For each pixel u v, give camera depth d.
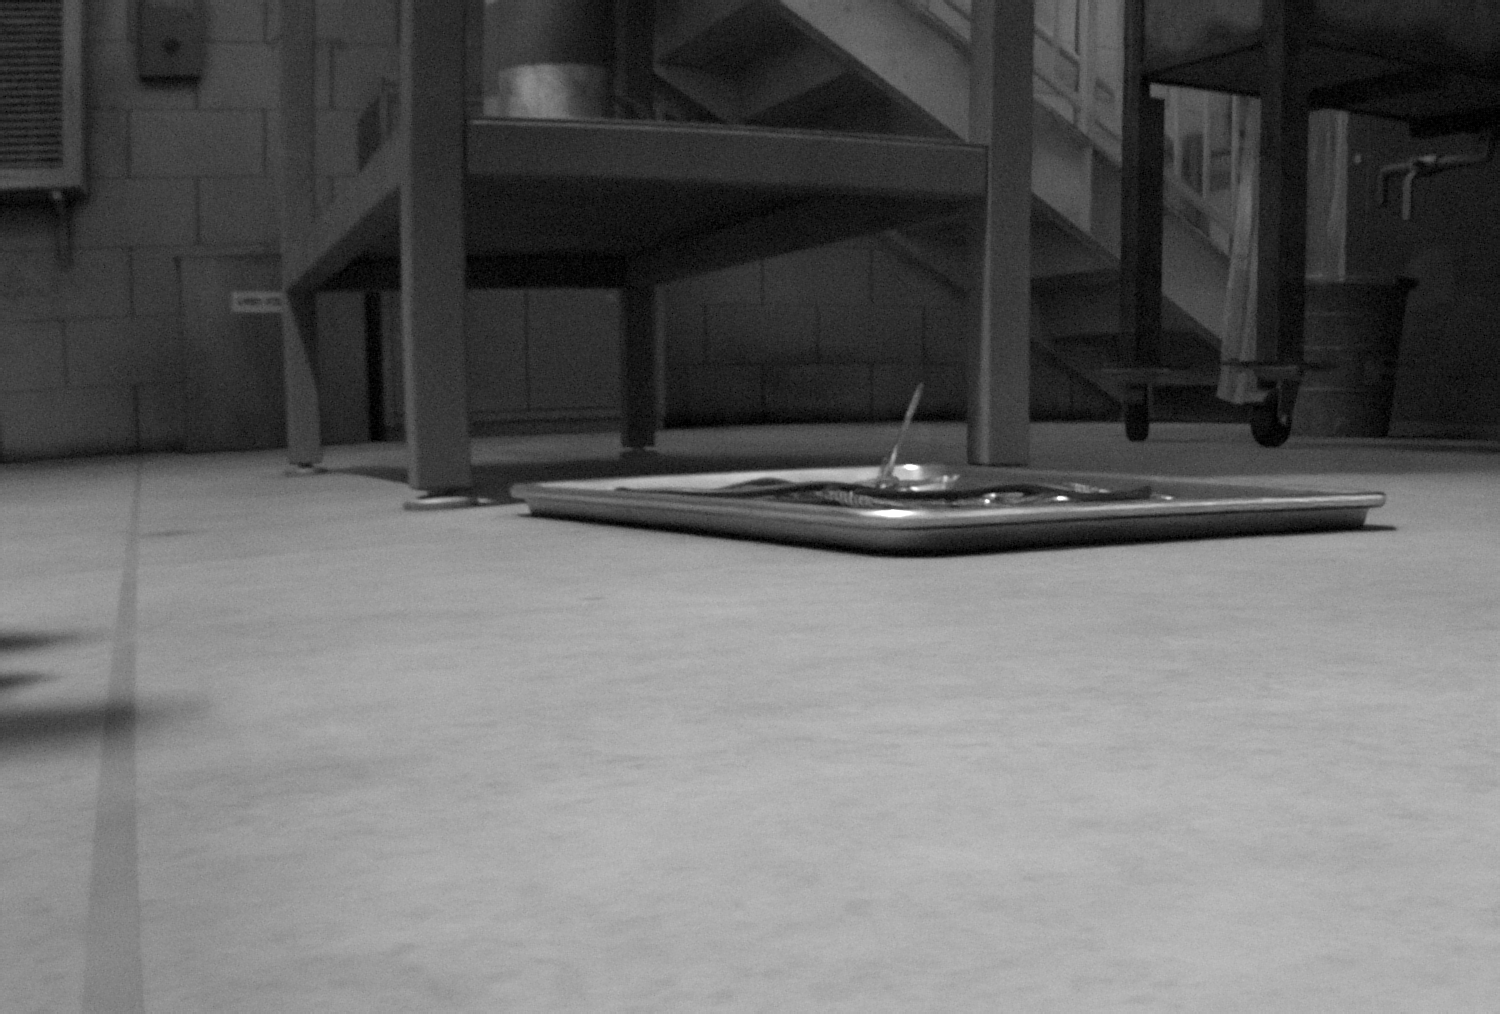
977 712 0.306
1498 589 0.533
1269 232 2.230
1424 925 0.186
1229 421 6.099
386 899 0.185
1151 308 2.531
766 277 5.401
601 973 0.163
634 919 0.181
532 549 0.656
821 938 0.176
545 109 1.001
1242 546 0.670
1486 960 0.175
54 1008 0.145
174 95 4.138
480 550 0.656
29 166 3.739
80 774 0.246
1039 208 4.751
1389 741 0.287
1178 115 4.915
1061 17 5.828
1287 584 0.532
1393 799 0.245
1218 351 5.609
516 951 0.169
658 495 0.730
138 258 4.188
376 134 3.711
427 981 0.159
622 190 1.262
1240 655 0.380
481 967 0.163
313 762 0.257
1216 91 2.554
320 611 0.459
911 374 5.805
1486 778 0.260
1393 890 0.199
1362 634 0.419
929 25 4.400
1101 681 0.342
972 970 0.168
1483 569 0.598
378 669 0.352
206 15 4.134
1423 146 3.431
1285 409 2.281
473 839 0.212
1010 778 0.253
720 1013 0.154
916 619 0.435
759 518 0.664
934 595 0.489
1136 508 0.668
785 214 1.428
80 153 3.814
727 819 0.225
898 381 5.781
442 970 0.162
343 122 4.458
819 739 0.280
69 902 0.178
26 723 0.289
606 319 4.129
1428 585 0.539
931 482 0.997
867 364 5.696
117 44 4.001
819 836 0.218
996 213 1.129
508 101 1.004
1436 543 0.708
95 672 0.350
